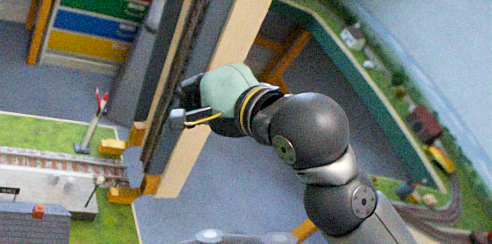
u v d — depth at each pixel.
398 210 1.147
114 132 0.964
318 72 2.632
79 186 0.798
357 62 1.859
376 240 0.340
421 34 1.817
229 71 0.438
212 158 2.378
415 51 1.869
